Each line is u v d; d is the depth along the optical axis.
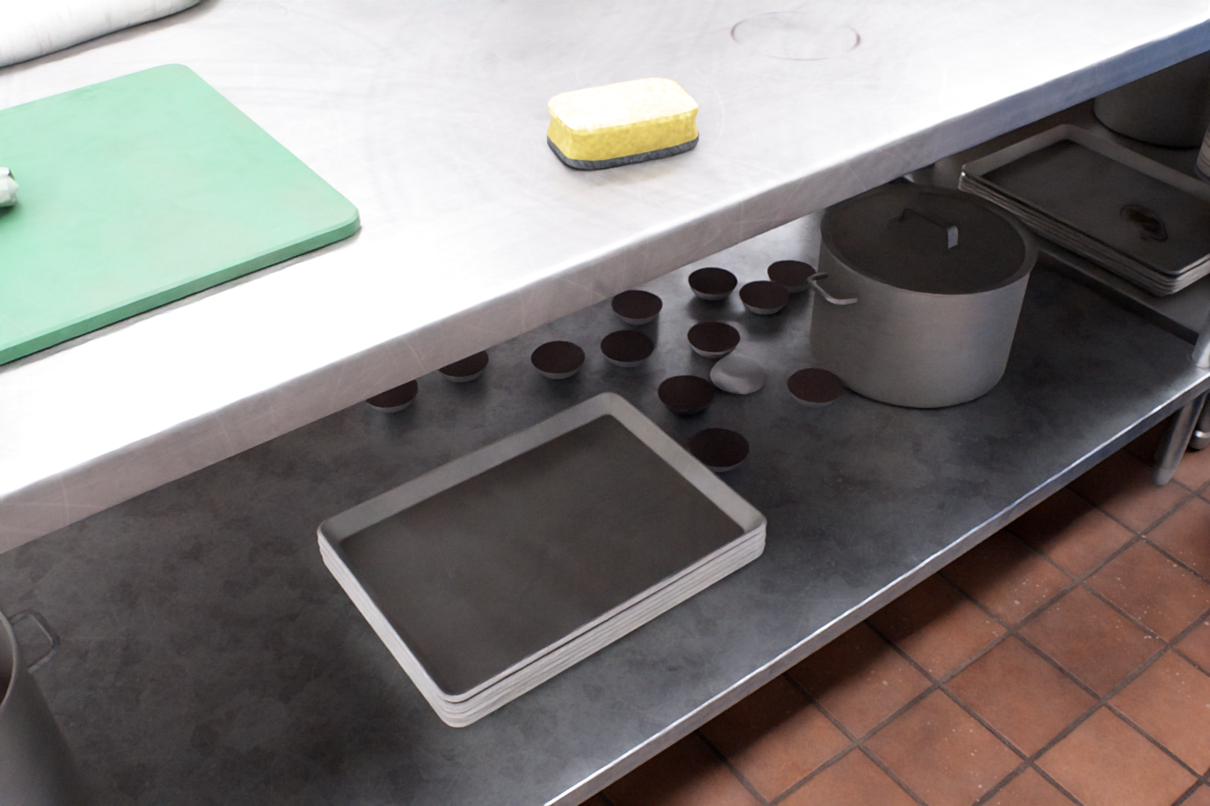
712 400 1.710
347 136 0.922
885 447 1.626
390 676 1.327
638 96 0.891
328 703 1.299
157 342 0.708
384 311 0.732
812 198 0.888
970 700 1.594
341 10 1.137
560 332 1.845
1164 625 1.691
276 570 1.455
